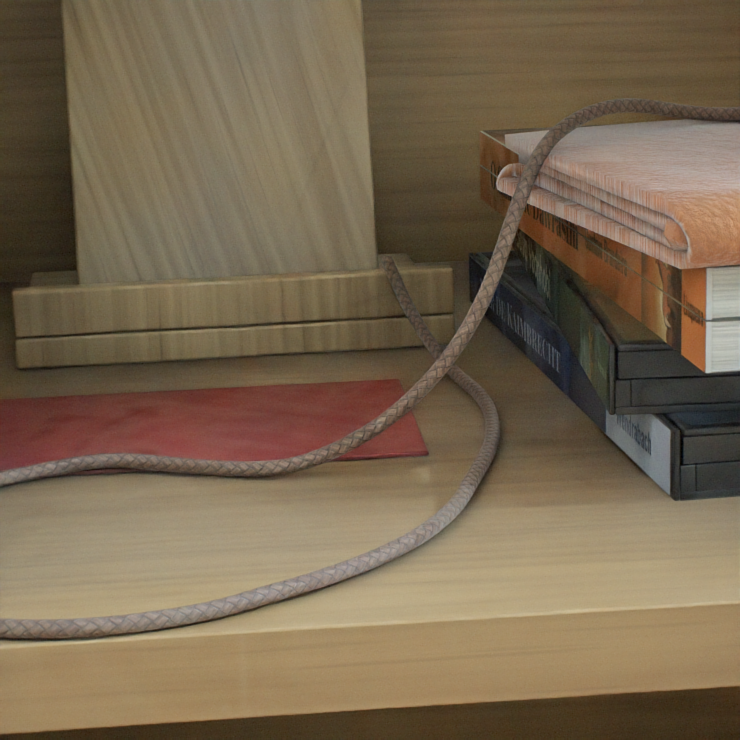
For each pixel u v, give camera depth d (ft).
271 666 1.018
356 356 1.600
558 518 1.175
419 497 1.224
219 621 1.026
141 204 1.700
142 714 1.018
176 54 1.708
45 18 1.903
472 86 1.956
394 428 1.368
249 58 1.715
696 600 1.035
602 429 1.355
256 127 1.713
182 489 1.256
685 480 1.198
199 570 1.105
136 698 1.016
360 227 1.720
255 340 1.605
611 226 1.222
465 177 1.977
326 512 1.200
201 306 1.593
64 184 1.943
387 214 1.979
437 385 1.498
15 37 1.905
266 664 1.018
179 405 1.448
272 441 1.345
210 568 1.107
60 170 1.939
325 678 1.022
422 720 2.113
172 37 1.708
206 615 1.021
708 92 1.979
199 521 1.191
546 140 1.303
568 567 1.091
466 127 1.965
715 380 1.223
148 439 1.360
